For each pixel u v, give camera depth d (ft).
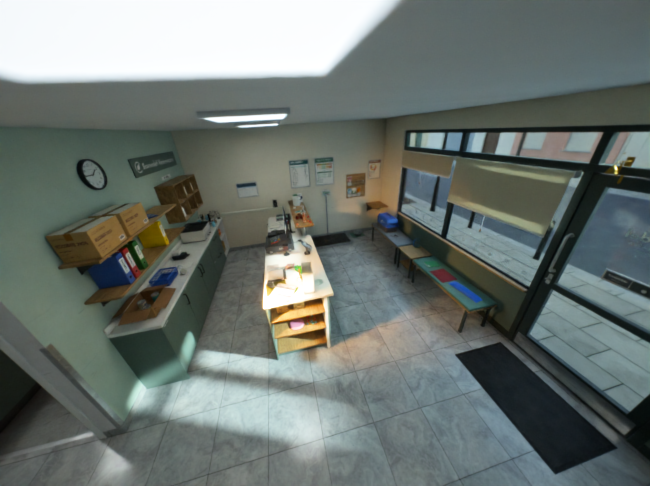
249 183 15.404
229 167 14.701
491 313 9.630
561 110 6.258
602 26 1.389
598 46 1.808
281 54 1.152
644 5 1.144
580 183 6.154
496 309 9.360
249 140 14.270
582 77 3.338
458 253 10.983
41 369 5.297
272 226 15.003
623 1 1.087
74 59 1.038
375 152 16.437
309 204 17.073
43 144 5.714
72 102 2.691
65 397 5.793
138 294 7.803
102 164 7.575
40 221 5.371
